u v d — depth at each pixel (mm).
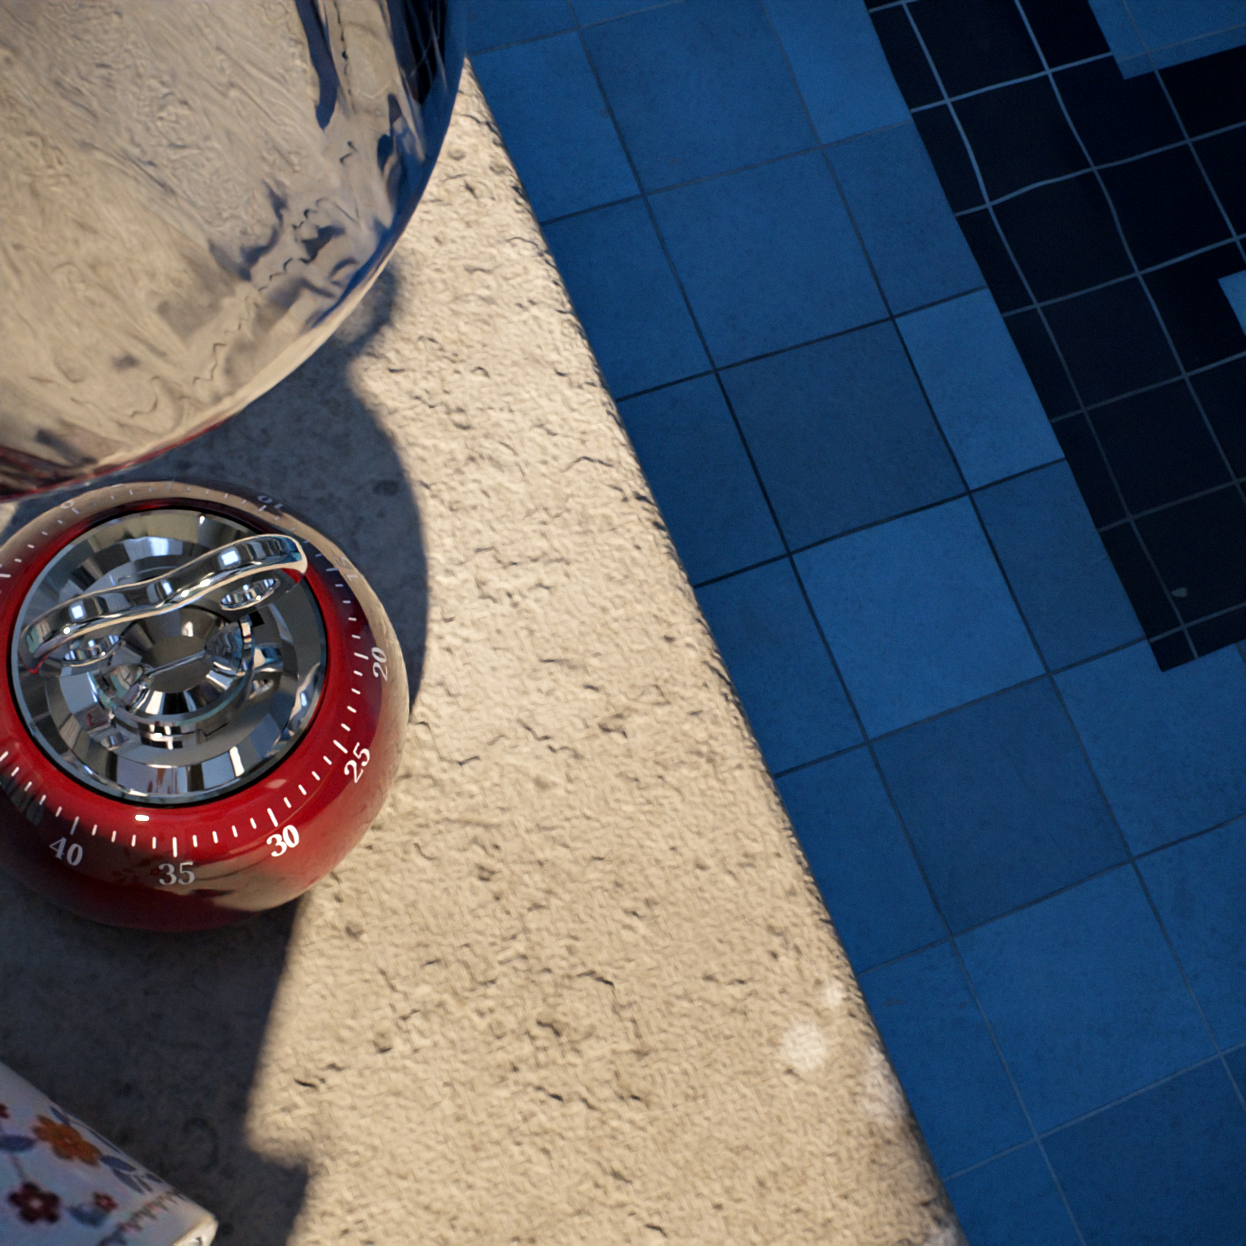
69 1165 243
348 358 377
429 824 347
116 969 326
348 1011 332
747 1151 339
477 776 352
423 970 338
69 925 326
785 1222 336
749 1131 340
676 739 364
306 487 365
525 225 397
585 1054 339
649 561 376
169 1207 250
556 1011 340
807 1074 347
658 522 381
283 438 367
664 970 347
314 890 338
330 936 336
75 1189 239
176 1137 318
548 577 370
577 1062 338
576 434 382
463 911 343
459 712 356
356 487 367
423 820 347
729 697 370
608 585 372
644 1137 336
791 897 358
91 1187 242
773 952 353
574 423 383
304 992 332
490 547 369
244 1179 318
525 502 374
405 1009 334
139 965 327
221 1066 324
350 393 374
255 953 332
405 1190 324
